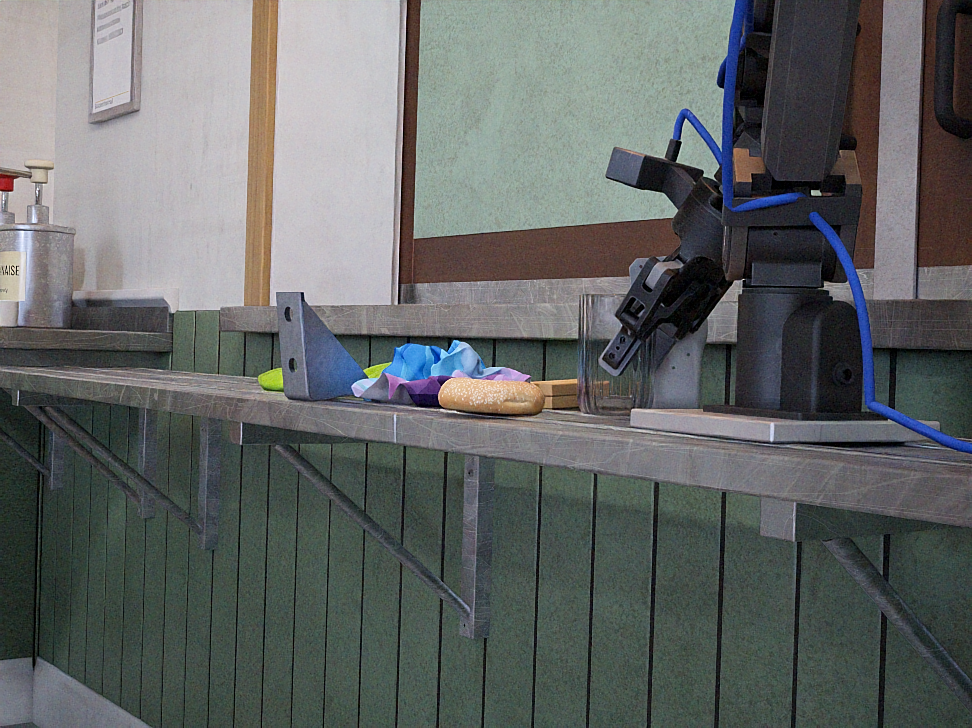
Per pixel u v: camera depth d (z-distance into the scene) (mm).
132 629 2605
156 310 2516
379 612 1887
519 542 1634
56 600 2955
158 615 2506
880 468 751
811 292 932
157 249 2559
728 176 895
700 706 1386
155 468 2527
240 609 2235
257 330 2085
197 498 2378
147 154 2607
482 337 1614
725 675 1358
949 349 1141
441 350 1321
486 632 1677
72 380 1795
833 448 833
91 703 2750
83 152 2891
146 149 2611
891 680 1199
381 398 1263
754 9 999
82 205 2890
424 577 1633
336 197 2239
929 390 1173
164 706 2476
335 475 1991
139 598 2581
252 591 2202
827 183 916
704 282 1106
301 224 2204
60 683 2900
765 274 937
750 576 1334
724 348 1369
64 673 2899
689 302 1134
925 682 1170
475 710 1700
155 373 2092
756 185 922
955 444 849
